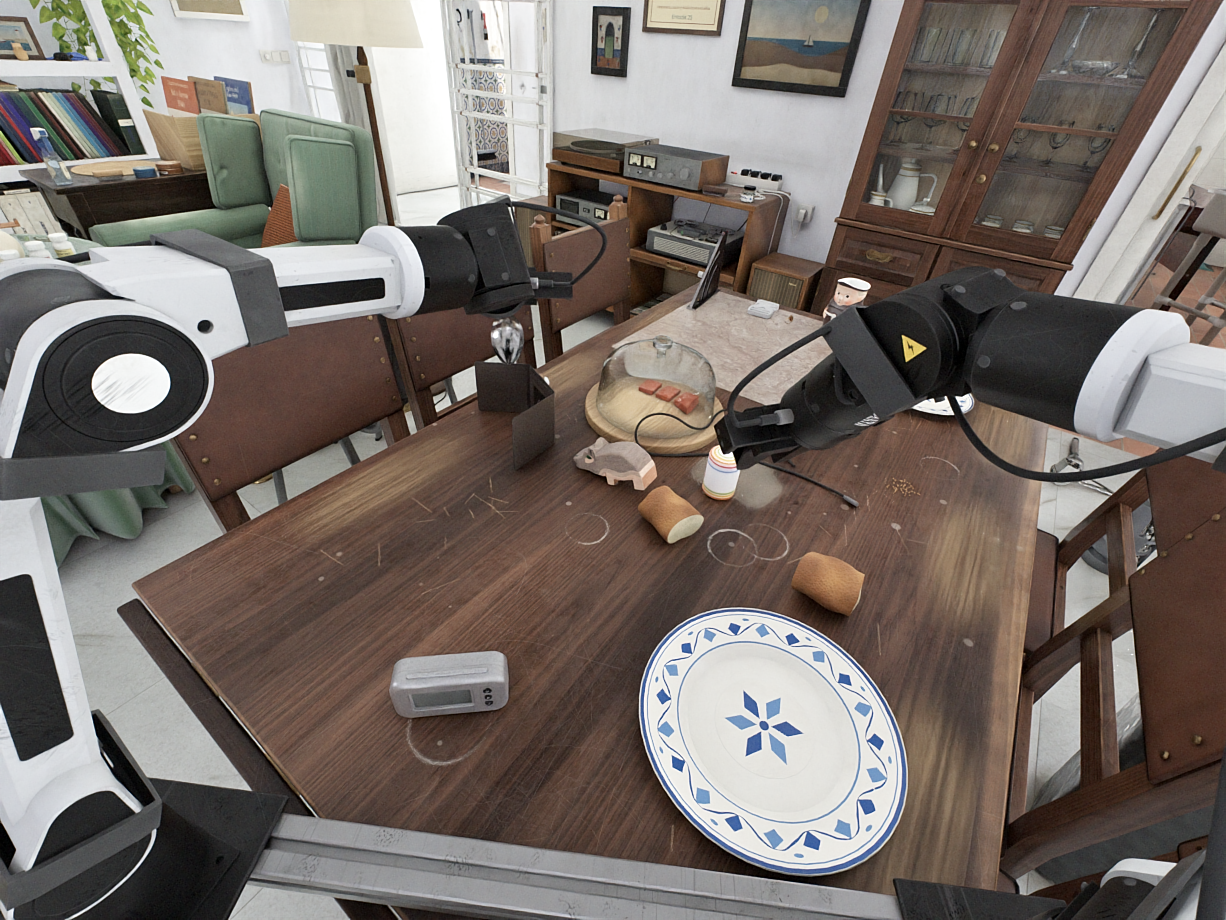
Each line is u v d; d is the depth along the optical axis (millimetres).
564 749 526
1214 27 1646
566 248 1318
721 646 609
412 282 341
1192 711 575
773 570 723
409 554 709
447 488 816
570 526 767
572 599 667
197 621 614
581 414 998
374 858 421
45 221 3091
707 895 410
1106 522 1094
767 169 2580
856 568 734
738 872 455
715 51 2479
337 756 509
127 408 228
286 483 1914
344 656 590
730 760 521
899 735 531
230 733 544
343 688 561
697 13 2445
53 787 279
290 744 515
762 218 2380
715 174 2454
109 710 1263
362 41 1595
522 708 555
